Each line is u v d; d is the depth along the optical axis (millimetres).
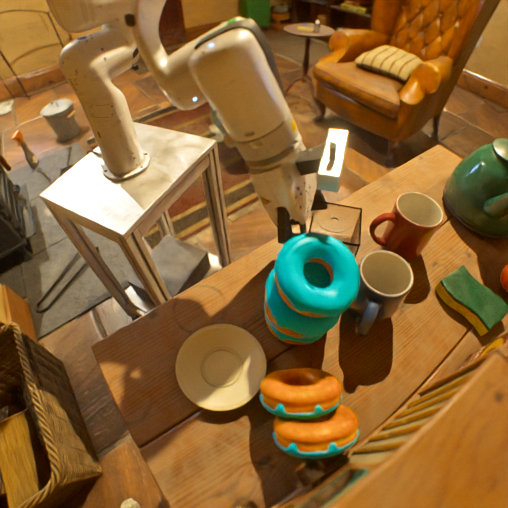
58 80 2734
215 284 482
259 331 435
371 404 370
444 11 1539
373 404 370
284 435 285
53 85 2854
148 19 304
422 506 163
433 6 1568
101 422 977
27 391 854
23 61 2594
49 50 2667
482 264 503
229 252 1171
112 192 672
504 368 215
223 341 416
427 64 1417
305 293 317
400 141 1696
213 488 311
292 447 276
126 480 866
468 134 2163
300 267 333
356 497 168
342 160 339
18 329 846
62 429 769
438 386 316
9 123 2362
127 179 697
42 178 1820
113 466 889
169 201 705
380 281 452
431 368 395
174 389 383
